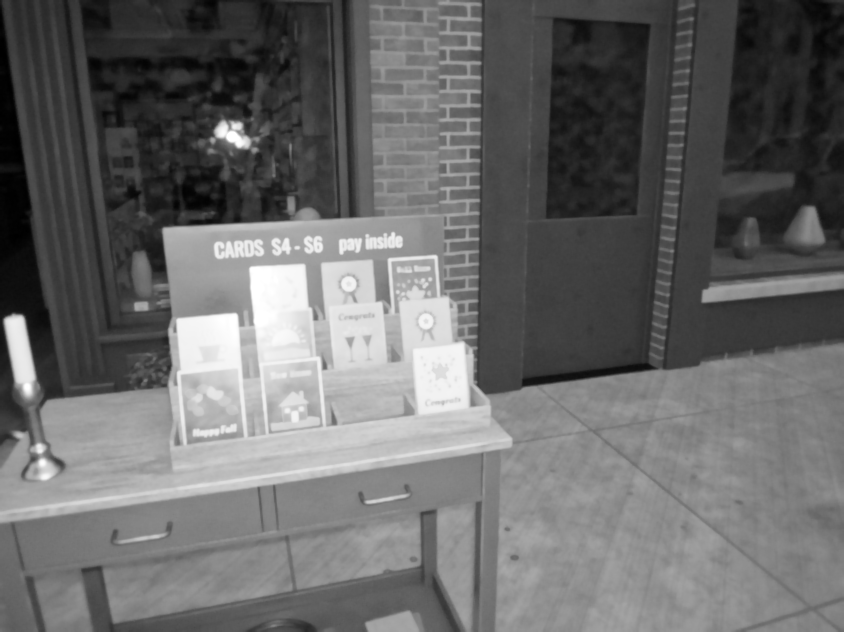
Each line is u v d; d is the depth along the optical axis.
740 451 2.858
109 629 1.553
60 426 1.288
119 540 1.029
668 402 3.403
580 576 2.061
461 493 1.242
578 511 2.425
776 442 2.934
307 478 1.122
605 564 2.117
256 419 1.181
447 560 2.153
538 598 1.965
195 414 1.172
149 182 8.807
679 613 1.885
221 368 1.187
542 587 2.014
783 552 2.150
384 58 2.953
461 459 1.222
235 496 1.107
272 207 4.810
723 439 2.976
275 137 6.984
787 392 3.505
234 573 2.090
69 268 2.794
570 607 1.923
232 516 1.116
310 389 1.231
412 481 1.203
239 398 1.194
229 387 1.189
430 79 3.039
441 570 2.102
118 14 9.198
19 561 1.027
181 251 1.293
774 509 2.404
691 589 1.986
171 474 1.102
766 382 3.653
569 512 2.420
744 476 2.647
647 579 2.039
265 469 1.119
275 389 1.213
